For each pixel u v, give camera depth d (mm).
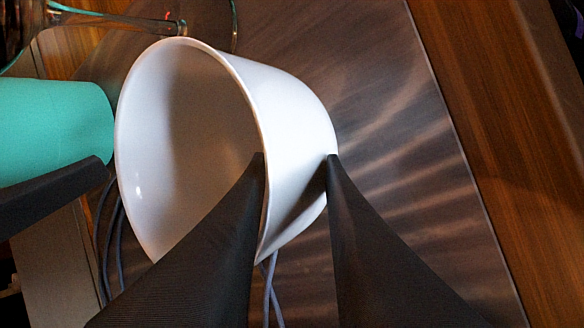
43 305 446
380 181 165
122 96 159
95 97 288
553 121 127
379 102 161
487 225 141
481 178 143
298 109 136
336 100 173
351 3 163
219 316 66
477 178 144
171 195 177
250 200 106
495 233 143
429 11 147
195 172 187
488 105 139
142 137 171
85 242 356
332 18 170
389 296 69
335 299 187
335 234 104
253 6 196
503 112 136
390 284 72
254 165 128
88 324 63
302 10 179
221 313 67
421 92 150
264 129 114
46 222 408
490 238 141
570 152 126
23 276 477
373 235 88
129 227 300
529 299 138
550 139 129
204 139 189
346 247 87
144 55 146
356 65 165
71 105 272
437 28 146
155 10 247
